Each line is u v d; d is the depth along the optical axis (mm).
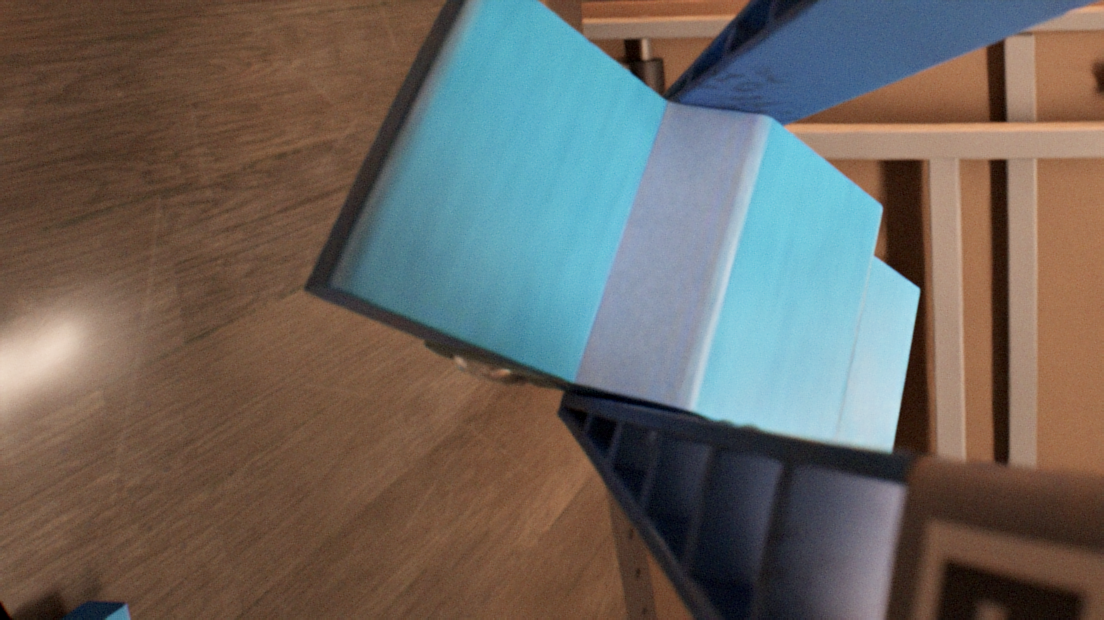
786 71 121
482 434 567
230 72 379
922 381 910
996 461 904
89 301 300
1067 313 873
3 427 262
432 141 101
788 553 61
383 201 94
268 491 379
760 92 130
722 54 136
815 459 61
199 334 351
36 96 283
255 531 368
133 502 309
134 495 310
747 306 125
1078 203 859
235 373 369
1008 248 853
